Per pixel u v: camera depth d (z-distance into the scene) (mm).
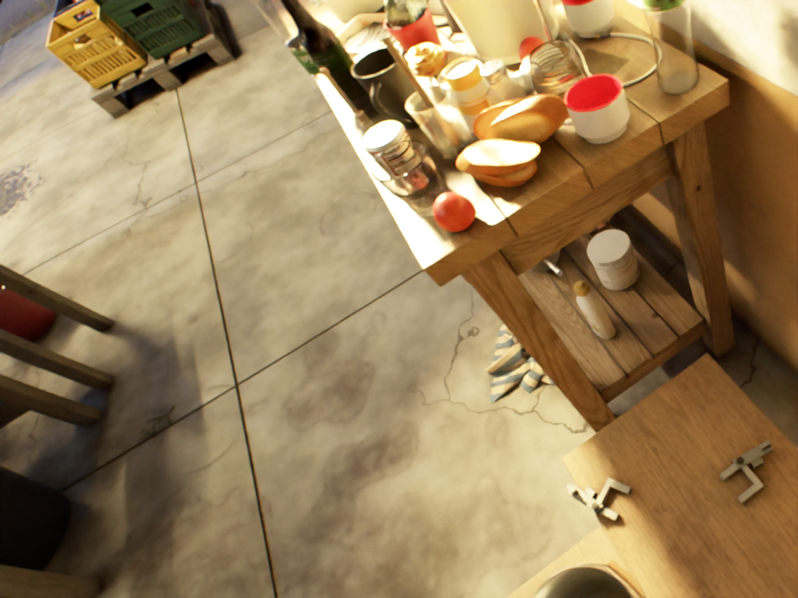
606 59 909
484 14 878
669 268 1742
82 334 2165
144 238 2458
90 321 2102
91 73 3080
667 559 808
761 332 1490
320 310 1969
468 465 1502
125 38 3136
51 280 2419
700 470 872
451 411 1612
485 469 1484
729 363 1511
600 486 891
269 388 1810
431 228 759
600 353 1374
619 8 1040
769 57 755
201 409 1819
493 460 1495
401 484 1511
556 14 1032
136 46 3216
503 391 1595
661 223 1663
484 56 970
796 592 750
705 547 807
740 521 817
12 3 5454
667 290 1441
